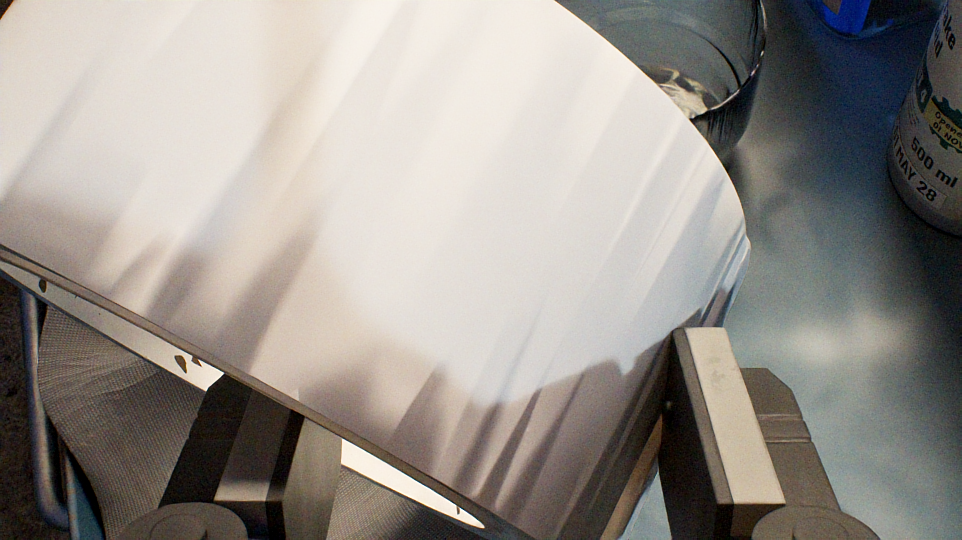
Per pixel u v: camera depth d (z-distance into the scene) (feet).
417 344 0.366
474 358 0.376
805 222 1.477
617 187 0.406
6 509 4.370
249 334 0.350
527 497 0.397
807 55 1.587
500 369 0.382
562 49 0.393
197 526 0.330
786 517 0.341
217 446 0.401
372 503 1.280
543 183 0.388
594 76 0.398
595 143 0.399
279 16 0.375
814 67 1.577
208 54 0.373
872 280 1.434
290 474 0.368
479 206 0.377
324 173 0.363
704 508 0.375
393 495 1.262
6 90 0.396
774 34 1.607
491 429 0.381
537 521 0.403
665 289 0.435
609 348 0.415
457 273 0.373
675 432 0.438
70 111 0.376
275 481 0.362
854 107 1.544
